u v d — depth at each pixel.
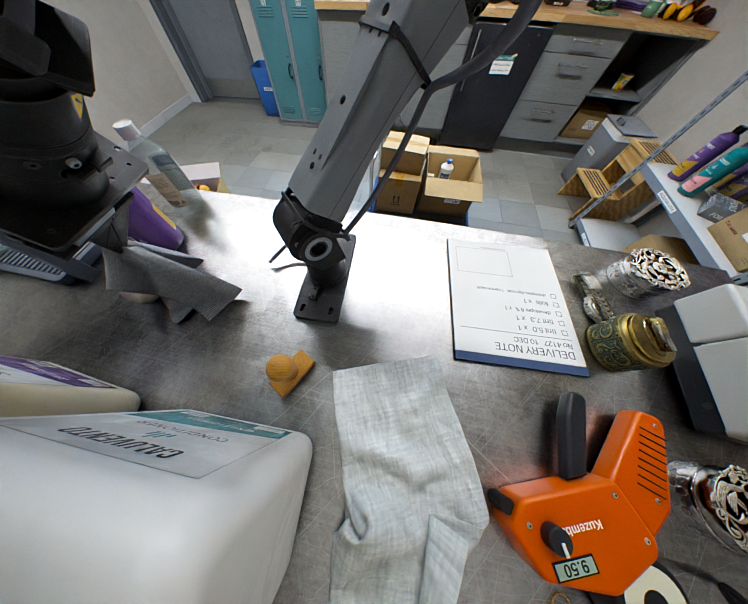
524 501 0.201
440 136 2.077
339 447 0.250
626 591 0.173
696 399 0.257
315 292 0.333
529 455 0.249
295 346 0.313
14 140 0.092
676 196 1.027
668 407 0.270
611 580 0.175
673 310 0.301
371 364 0.294
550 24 1.364
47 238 0.133
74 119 0.103
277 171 1.990
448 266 0.376
